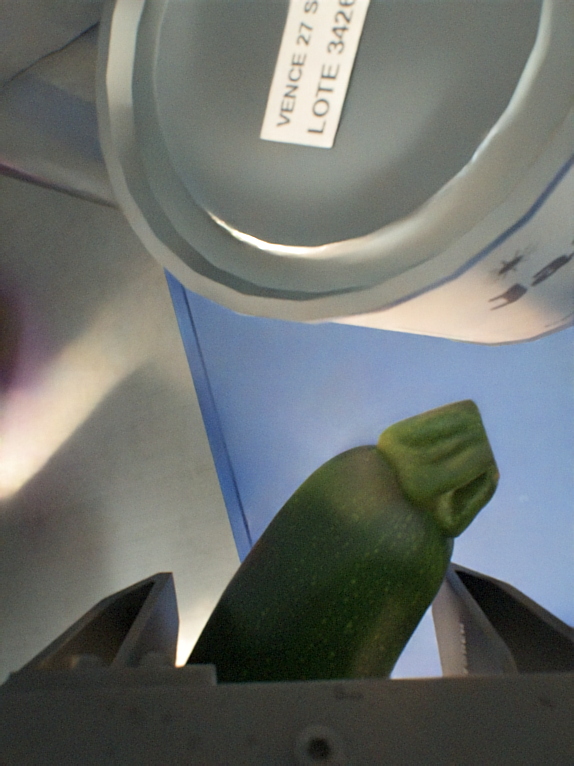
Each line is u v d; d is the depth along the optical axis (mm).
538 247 84
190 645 224
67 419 254
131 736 62
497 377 169
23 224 265
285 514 121
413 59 77
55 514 258
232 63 90
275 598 115
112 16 96
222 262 91
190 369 220
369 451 120
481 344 167
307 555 114
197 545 222
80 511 251
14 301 268
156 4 97
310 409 197
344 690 66
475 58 73
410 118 77
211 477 219
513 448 167
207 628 125
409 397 181
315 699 65
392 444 118
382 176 79
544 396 163
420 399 179
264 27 87
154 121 97
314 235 84
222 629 121
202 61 93
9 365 271
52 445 258
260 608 116
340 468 119
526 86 70
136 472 236
